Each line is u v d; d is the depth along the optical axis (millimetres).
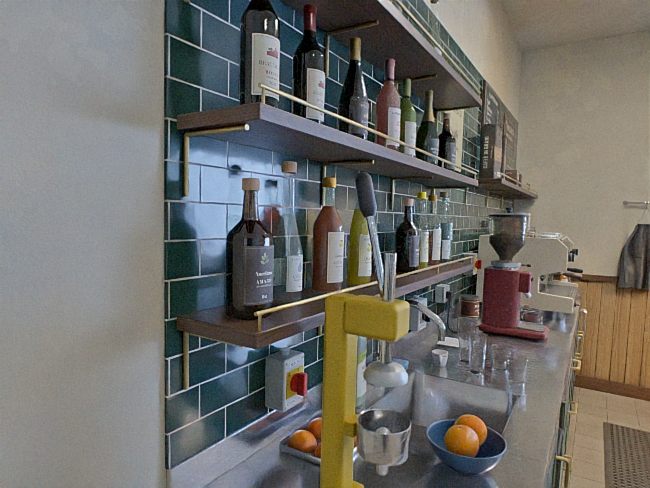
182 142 815
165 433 830
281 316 844
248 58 793
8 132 583
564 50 3797
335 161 1197
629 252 3584
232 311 813
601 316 3746
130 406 767
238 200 952
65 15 634
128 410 764
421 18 1799
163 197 799
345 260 1377
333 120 1264
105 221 707
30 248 615
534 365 1728
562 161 3849
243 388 1004
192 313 850
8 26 574
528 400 1388
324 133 853
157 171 784
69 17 639
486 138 2539
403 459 731
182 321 817
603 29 3478
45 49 615
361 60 1384
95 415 713
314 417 1204
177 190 812
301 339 1194
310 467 988
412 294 1910
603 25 3407
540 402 1375
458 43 2294
